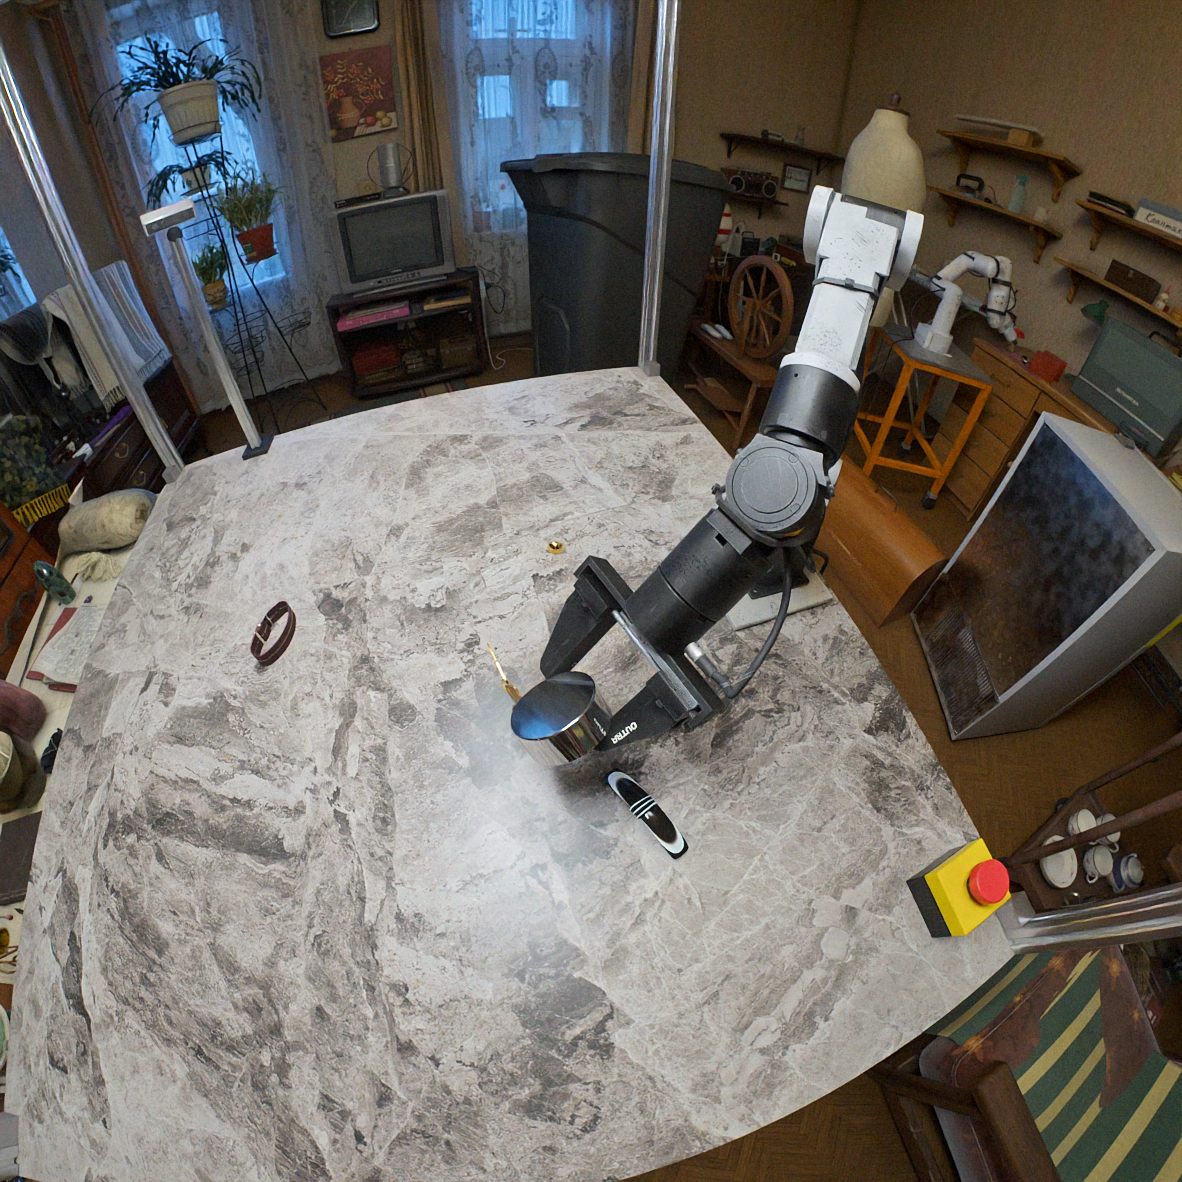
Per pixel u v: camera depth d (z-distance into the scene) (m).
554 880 0.358
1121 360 1.012
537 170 1.114
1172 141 0.592
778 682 0.493
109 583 0.837
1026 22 0.782
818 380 0.264
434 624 0.533
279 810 0.372
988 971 0.264
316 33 1.112
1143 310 1.006
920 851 0.357
